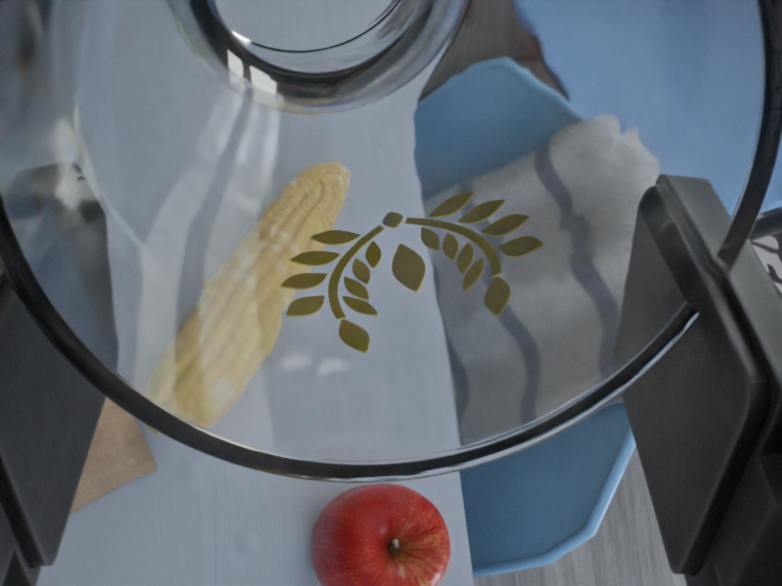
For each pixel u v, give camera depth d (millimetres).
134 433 470
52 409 92
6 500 82
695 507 87
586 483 570
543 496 600
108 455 457
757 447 77
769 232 897
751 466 78
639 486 1480
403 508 461
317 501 513
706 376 86
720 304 84
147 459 473
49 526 90
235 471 500
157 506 478
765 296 83
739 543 80
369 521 452
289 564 497
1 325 78
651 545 1459
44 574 444
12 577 88
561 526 577
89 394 105
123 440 463
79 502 456
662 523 97
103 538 462
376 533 453
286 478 510
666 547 95
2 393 78
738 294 83
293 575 496
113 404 461
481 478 662
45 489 89
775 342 78
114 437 460
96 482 457
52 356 92
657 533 1470
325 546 459
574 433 591
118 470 461
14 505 82
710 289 86
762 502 75
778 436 76
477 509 654
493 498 642
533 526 599
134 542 468
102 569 457
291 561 498
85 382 103
